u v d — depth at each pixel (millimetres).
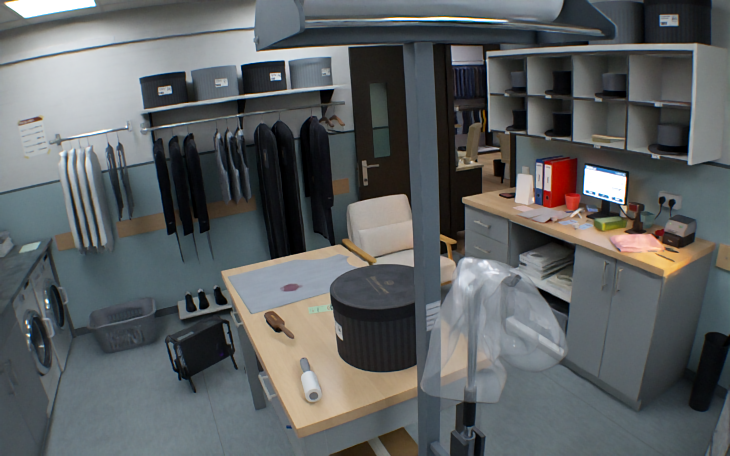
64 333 3417
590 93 2649
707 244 2244
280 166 3781
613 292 2361
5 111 3006
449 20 712
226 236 4092
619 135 2719
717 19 1938
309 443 1357
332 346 1719
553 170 3008
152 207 3741
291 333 1751
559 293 2802
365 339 1509
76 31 3094
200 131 3752
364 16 653
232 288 2279
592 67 2604
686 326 2346
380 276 1690
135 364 3259
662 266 2049
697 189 2306
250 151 3984
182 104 3268
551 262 2992
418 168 1043
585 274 2535
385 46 4053
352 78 4020
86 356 3373
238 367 3192
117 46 3270
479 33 1009
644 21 2191
